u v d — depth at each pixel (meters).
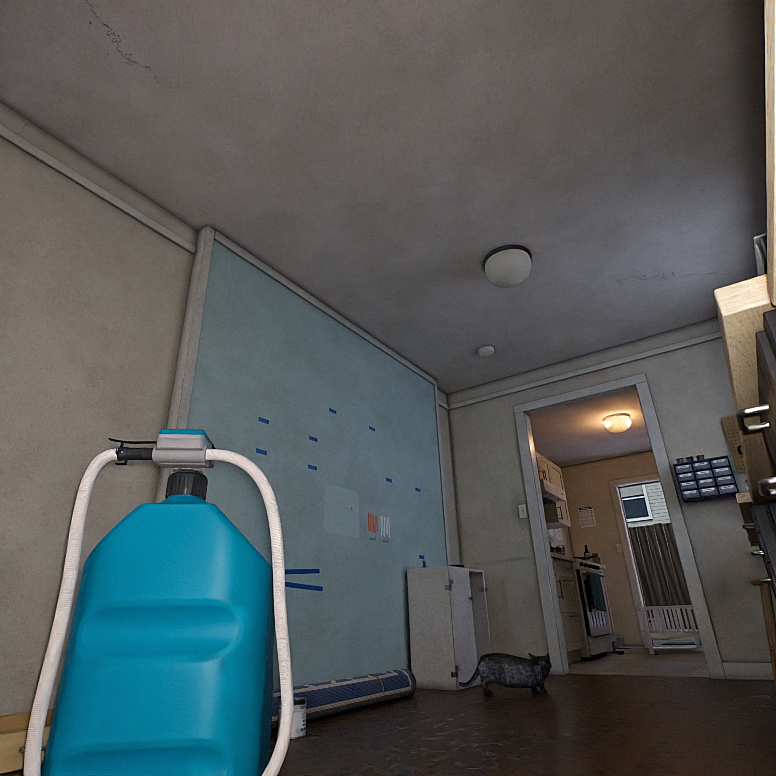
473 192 2.682
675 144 2.440
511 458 4.485
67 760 0.959
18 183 2.119
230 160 2.453
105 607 1.064
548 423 5.953
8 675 1.670
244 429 2.686
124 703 0.993
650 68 2.094
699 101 2.237
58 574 1.867
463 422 4.886
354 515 3.261
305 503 2.920
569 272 3.334
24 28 1.886
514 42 1.985
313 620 2.736
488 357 4.395
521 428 4.505
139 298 2.457
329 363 3.467
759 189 2.717
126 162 2.446
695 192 2.725
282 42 1.960
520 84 2.143
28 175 2.163
